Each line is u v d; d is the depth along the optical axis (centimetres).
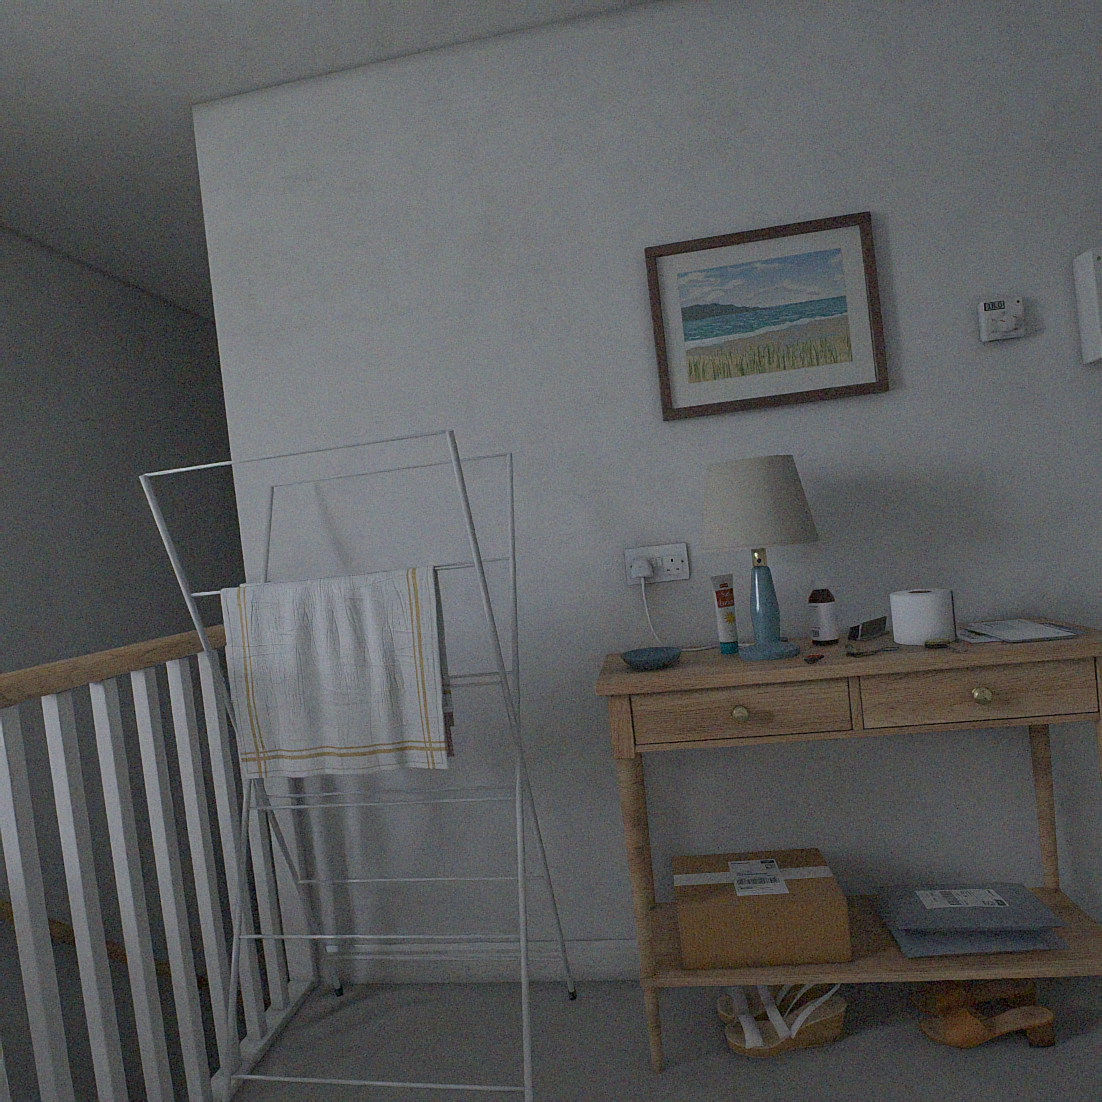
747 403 164.5
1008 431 158.6
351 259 179.7
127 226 243.7
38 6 146.4
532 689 177.1
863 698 134.4
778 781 169.2
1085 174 154.1
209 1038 289.1
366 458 181.2
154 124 190.4
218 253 185.0
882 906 154.3
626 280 169.8
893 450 162.4
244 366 185.1
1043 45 154.2
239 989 311.8
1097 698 128.6
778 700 136.7
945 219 158.7
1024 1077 131.3
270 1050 162.9
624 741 141.0
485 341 175.4
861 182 161.1
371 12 159.8
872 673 131.8
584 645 174.8
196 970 286.4
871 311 159.7
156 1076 131.6
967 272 158.5
